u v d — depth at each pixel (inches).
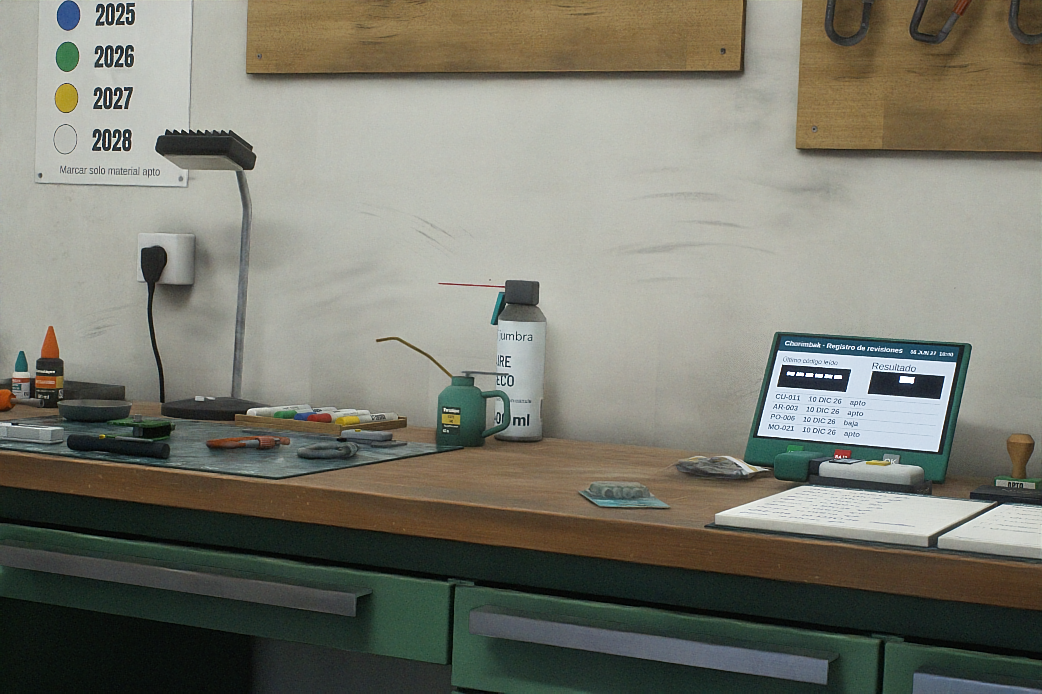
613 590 75.07
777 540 70.18
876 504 76.42
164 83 114.46
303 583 79.43
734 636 71.58
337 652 110.43
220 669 109.71
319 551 81.26
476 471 86.70
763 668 69.68
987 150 91.85
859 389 89.57
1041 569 65.86
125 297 116.48
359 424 101.26
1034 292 91.65
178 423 101.55
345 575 79.31
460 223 105.74
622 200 101.26
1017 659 66.93
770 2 97.14
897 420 88.00
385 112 107.67
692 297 99.65
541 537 74.57
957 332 93.41
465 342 105.87
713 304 99.14
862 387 89.55
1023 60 90.91
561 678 74.93
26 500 88.50
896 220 94.59
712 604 73.20
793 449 89.54
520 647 75.70
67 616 97.42
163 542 99.47
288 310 111.11
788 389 91.20
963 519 73.38
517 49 103.10
